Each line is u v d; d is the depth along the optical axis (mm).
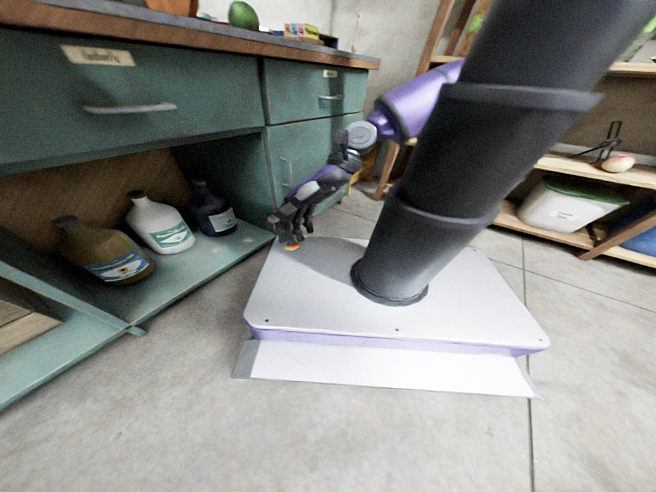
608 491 462
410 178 317
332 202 1230
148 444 476
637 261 988
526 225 1167
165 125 405
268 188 767
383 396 574
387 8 1098
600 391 616
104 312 523
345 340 487
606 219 1236
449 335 465
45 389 542
